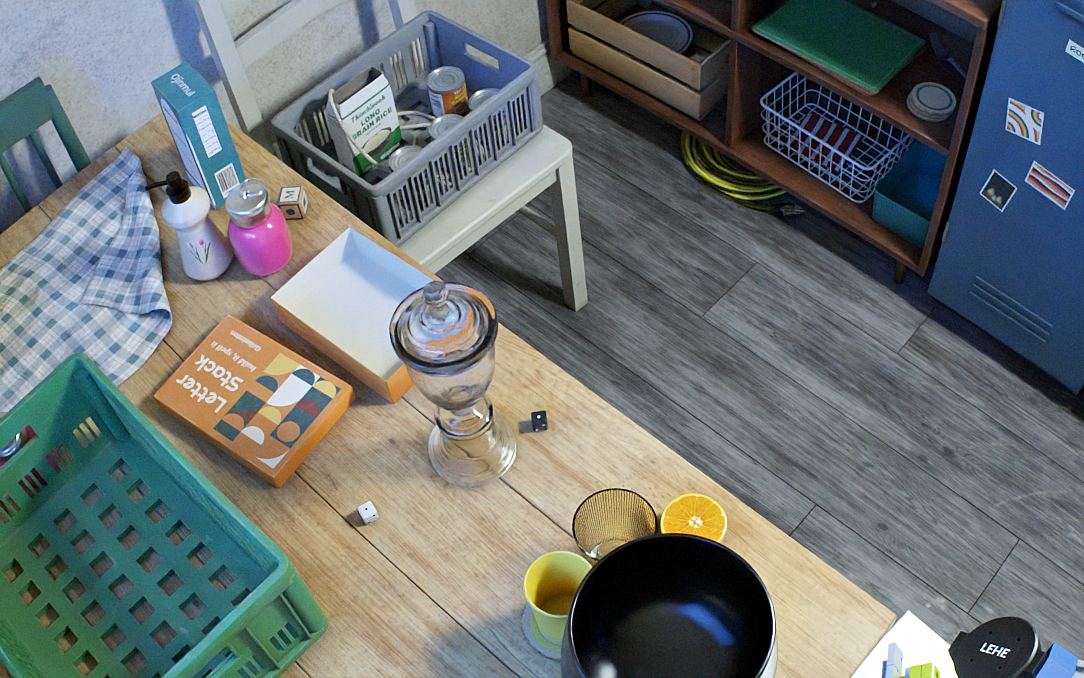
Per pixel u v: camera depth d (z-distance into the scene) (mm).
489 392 1335
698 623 1068
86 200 1589
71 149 1675
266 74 2042
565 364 2252
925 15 2141
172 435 1329
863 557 1951
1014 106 1716
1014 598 1867
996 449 2055
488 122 1860
